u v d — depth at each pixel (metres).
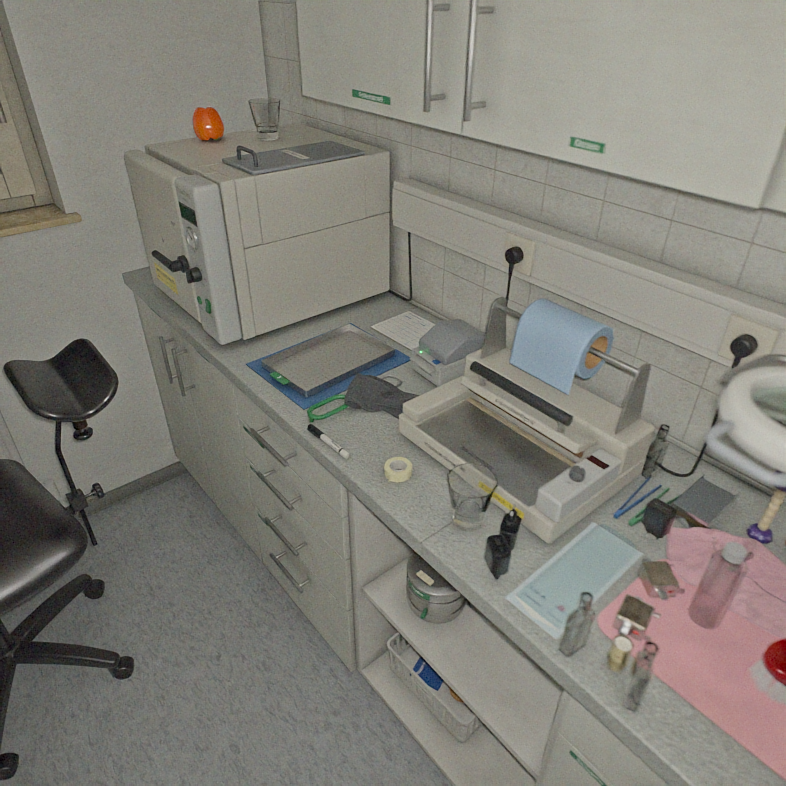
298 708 1.739
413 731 1.574
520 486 1.109
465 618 1.447
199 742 1.660
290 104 1.988
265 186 1.469
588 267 1.259
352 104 1.229
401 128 1.625
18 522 1.473
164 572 2.127
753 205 0.725
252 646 1.897
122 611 1.996
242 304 1.574
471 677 1.326
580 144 0.870
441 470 1.235
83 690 1.776
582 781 0.990
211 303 1.530
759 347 1.039
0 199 1.803
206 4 1.834
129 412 2.273
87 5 1.650
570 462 1.164
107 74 1.751
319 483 1.402
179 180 1.417
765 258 1.045
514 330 1.569
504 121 0.958
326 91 1.279
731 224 1.068
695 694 0.852
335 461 1.254
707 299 1.094
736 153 0.719
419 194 1.583
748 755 0.789
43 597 2.037
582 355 1.105
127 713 1.723
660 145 0.784
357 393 1.409
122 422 2.273
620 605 0.971
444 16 0.975
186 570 2.135
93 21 1.674
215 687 1.788
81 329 2.024
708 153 0.743
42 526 1.468
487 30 0.923
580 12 0.803
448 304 1.734
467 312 1.684
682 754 0.789
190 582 2.093
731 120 0.711
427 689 1.559
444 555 1.055
